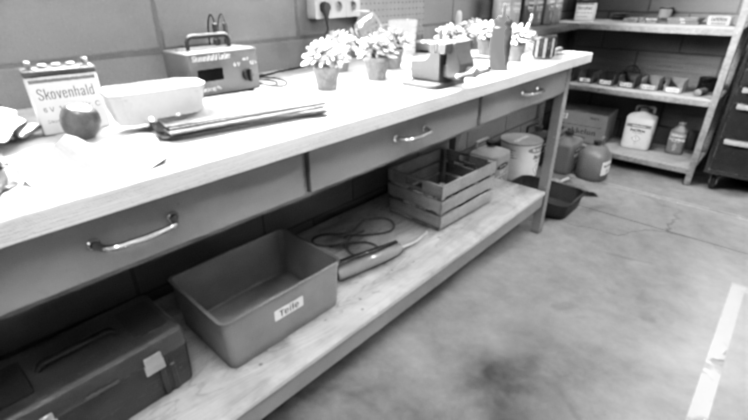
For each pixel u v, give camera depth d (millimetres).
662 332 1645
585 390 1411
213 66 1135
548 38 1710
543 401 1375
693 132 3084
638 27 2747
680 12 2911
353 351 1572
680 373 1470
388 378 1461
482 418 1323
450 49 1199
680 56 2990
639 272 1991
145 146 778
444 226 1858
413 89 1254
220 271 1391
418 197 1857
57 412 907
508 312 1754
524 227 2374
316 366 1247
